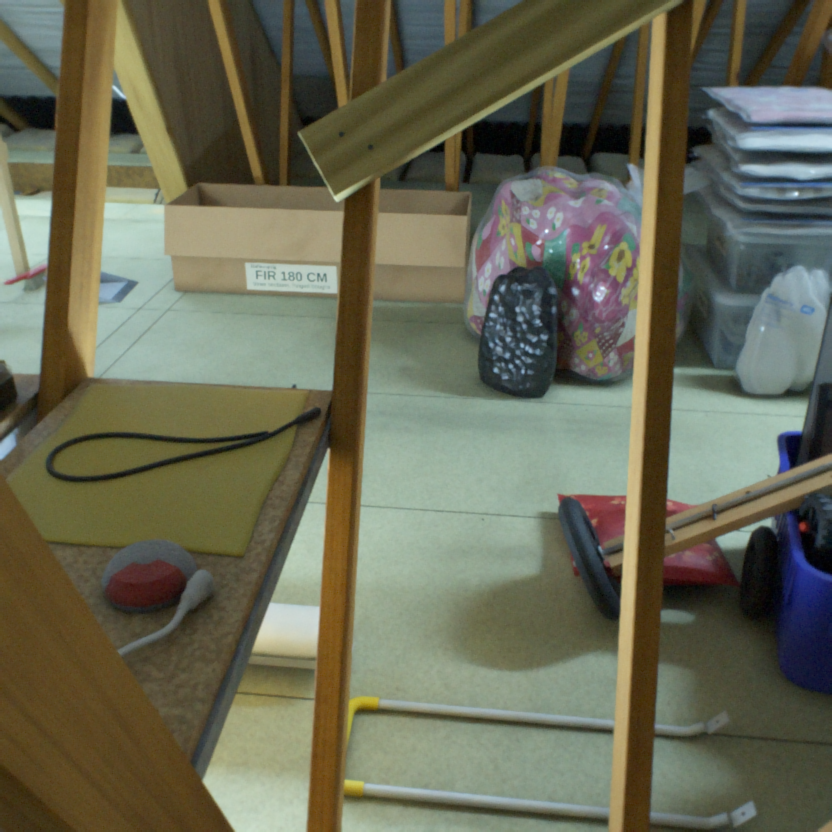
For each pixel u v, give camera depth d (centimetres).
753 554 162.0
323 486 203.8
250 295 324.8
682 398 248.5
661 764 132.6
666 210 103.8
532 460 215.8
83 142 111.8
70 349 111.5
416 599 167.2
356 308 106.9
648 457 103.4
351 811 124.6
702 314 283.3
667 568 164.5
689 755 134.2
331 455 106.8
